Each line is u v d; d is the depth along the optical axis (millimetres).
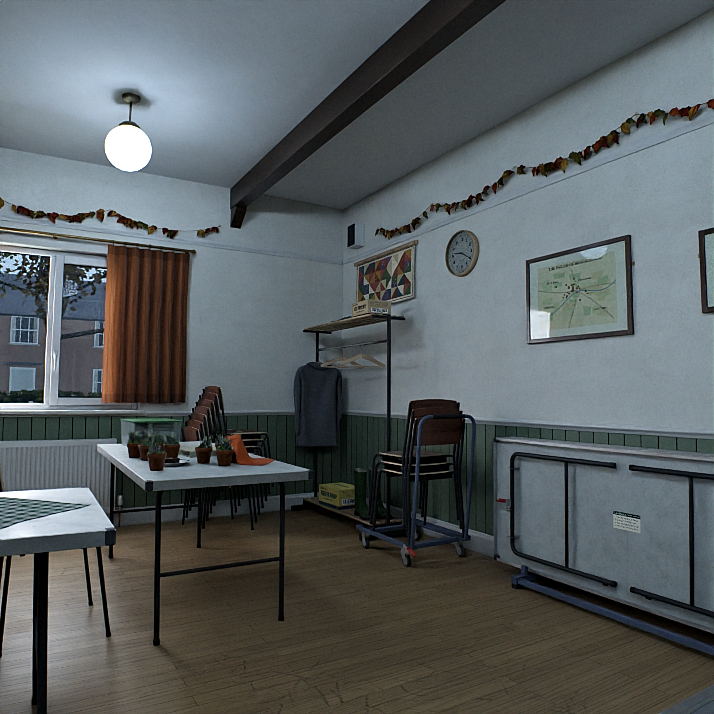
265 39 3022
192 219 5094
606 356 3167
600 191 3237
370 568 3583
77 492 2020
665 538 2607
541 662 2301
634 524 2747
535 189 3651
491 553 3841
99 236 4688
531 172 3698
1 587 3096
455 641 2510
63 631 2547
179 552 3890
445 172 4473
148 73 3344
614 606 2913
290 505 5398
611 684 2110
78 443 4433
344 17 2837
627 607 2896
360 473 4584
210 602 2962
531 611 2860
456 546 3863
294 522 4855
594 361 3234
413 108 3770
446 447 4322
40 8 2734
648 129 2986
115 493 4636
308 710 1943
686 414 2760
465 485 4120
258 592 3126
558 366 3454
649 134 2980
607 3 2689
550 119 3572
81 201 4629
